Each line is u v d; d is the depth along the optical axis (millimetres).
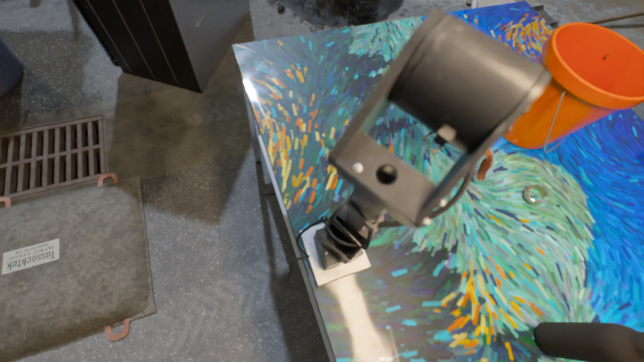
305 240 697
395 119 904
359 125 204
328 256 620
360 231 520
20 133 1584
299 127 854
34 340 1150
